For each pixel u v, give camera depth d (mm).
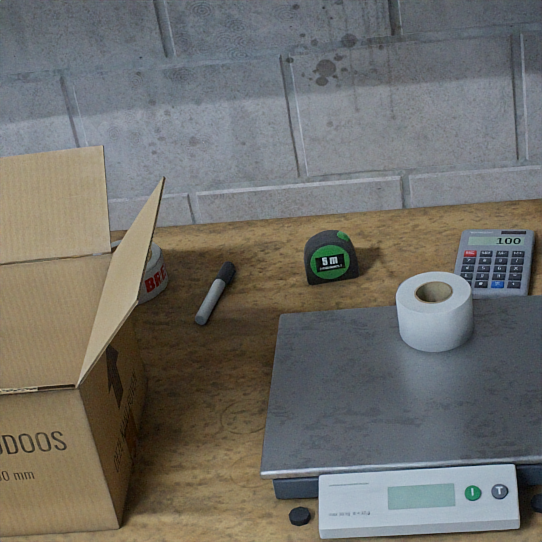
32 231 1551
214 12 1781
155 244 1845
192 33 1802
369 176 1910
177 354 1701
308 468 1403
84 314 1592
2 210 1558
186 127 1888
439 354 1532
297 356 1571
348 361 1547
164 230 1969
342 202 1934
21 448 1381
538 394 1445
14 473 1403
